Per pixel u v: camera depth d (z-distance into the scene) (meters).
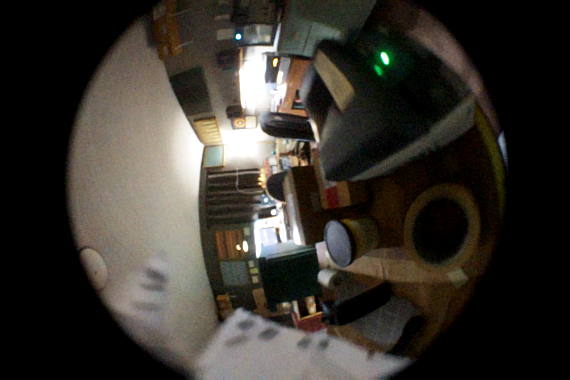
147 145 0.836
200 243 1.991
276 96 1.630
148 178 0.883
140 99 0.527
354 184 0.213
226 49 0.911
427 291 0.053
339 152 0.087
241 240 2.200
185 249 1.418
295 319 1.555
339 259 0.192
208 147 2.699
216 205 2.345
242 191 2.374
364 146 0.065
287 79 1.255
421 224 0.100
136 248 0.492
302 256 0.951
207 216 2.255
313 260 0.952
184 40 0.508
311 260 0.949
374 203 0.206
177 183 1.556
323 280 0.292
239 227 2.331
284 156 3.060
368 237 0.175
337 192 0.240
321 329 1.383
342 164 0.092
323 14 0.393
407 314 0.060
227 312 1.420
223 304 1.485
